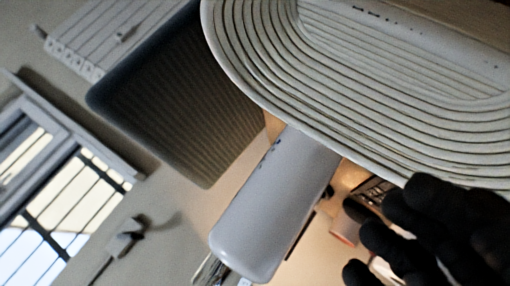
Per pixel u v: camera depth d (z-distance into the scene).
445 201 0.083
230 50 0.235
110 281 0.917
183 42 0.460
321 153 0.369
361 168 0.440
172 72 0.471
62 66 1.369
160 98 0.478
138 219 0.997
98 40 1.244
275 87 0.260
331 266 0.865
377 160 0.234
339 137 0.245
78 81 1.315
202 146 0.612
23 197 1.185
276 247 0.334
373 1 0.112
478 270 0.084
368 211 0.594
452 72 0.191
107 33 1.257
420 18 0.107
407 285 0.103
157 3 1.309
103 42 1.235
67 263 0.958
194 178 0.648
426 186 0.086
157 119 0.494
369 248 0.111
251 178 0.379
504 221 0.074
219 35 0.218
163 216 0.991
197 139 0.591
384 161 0.232
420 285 0.098
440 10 0.115
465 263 0.086
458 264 0.088
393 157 0.229
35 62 1.402
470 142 0.202
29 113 1.332
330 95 0.249
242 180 1.017
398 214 0.101
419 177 0.090
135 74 0.428
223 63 0.237
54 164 1.232
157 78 0.456
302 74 0.255
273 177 0.357
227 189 1.008
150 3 1.314
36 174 1.208
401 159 0.227
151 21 1.260
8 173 1.146
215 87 0.559
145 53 0.429
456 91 0.202
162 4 1.302
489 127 0.192
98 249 0.967
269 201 0.342
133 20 1.276
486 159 0.188
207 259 0.352
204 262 0.353
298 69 0.257
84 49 1.229
